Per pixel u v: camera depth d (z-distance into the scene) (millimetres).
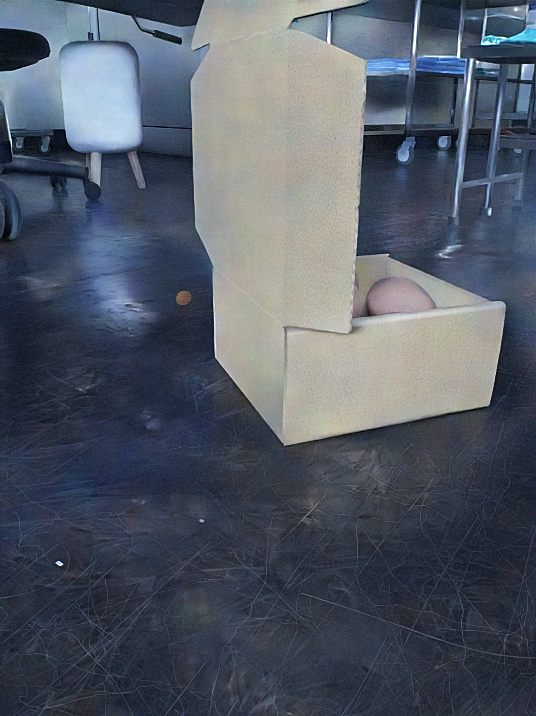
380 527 428
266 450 522
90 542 410
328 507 449
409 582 378
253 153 503
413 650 330
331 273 408
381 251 1222
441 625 347
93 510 443
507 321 837
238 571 387
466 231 1427
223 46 538
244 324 586
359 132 353
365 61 339
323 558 398
